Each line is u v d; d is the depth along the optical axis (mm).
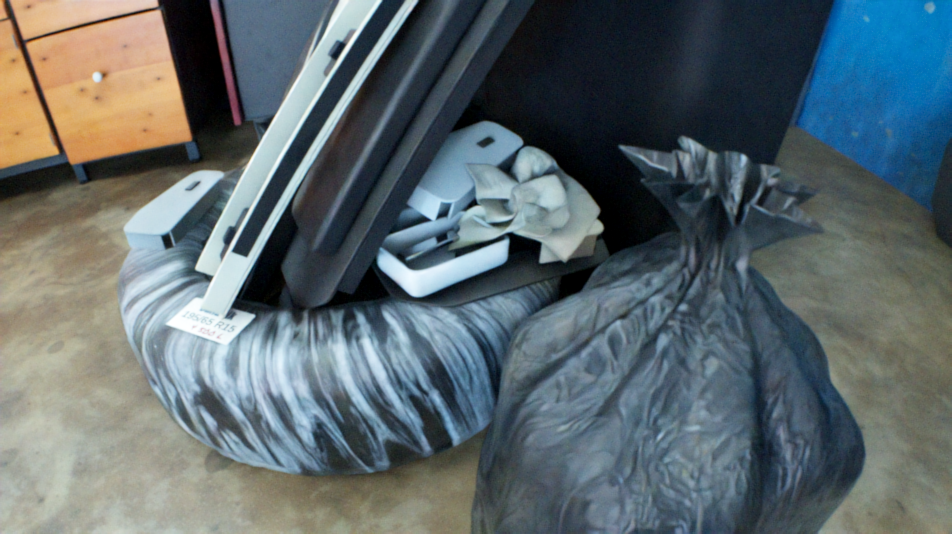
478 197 573
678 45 465
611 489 275
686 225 277
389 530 566
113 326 848
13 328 867
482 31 384
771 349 271
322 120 428
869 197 1193
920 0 1001
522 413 329
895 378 689
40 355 804
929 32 1007
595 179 689
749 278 279
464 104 421
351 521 576
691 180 293
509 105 825
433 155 447
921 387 672
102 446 659
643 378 280
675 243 336
